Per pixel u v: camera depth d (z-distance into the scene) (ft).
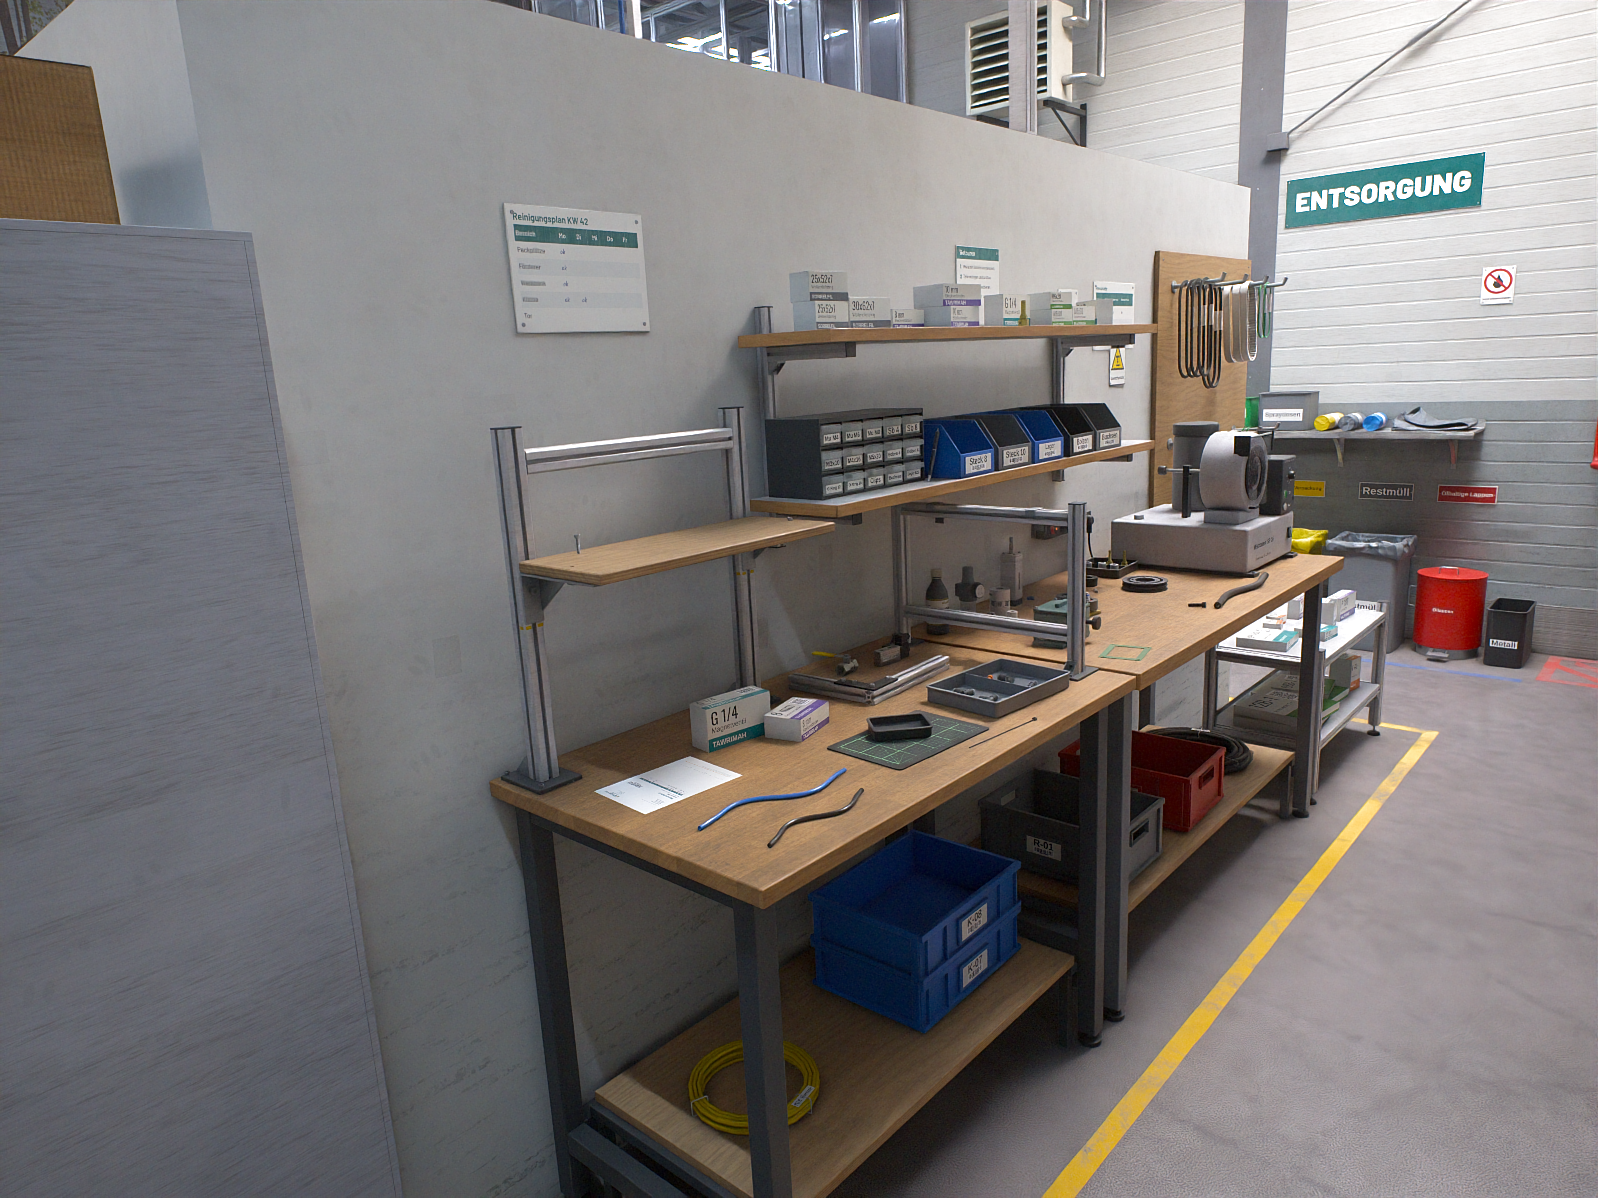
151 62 4.857
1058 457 9.043
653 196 6.603
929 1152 7.113
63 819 4.215
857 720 6.866
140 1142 4.565
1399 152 17.208
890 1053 6.923
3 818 4.065
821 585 8.248
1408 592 17.811
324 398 5.221
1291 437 18.333
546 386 6.172
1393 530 18.368
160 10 4.683
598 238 6.316
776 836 5.174
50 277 3.987
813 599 8.194
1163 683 13.607
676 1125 6.363
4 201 4.237
